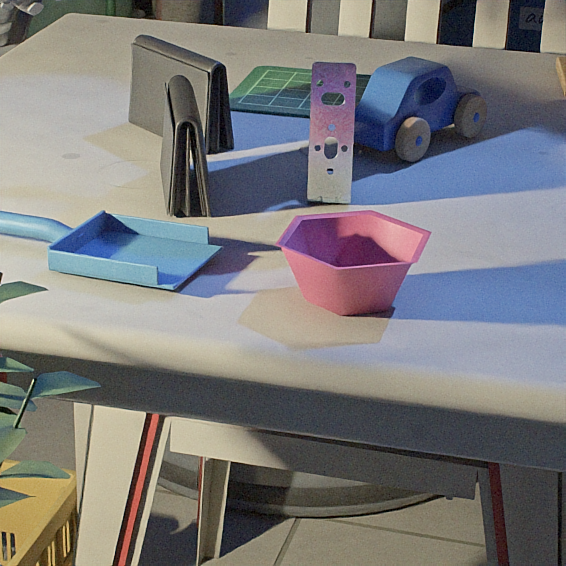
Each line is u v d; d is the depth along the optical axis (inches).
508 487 49.32
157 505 78.90
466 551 75.70
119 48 55.77
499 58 55.76
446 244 39.18
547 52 59.81
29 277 36.62
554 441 34.33
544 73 54.07
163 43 46.10
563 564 50.22
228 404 36.01
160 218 40.36
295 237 35.85
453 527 77.69
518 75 53.76
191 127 41.29
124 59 54.44
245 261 37.84
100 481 53.26
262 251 38.45
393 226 36.44
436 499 80.11
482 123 46.94
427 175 43.96
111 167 43.94
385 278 34.45
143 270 35.65
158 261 36.99
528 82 52.98
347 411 35.31
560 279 37.28
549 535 49.41
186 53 45.22
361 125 44.68
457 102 46.45
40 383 27.03
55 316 34.65
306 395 35.41
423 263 37.99
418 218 40.81
